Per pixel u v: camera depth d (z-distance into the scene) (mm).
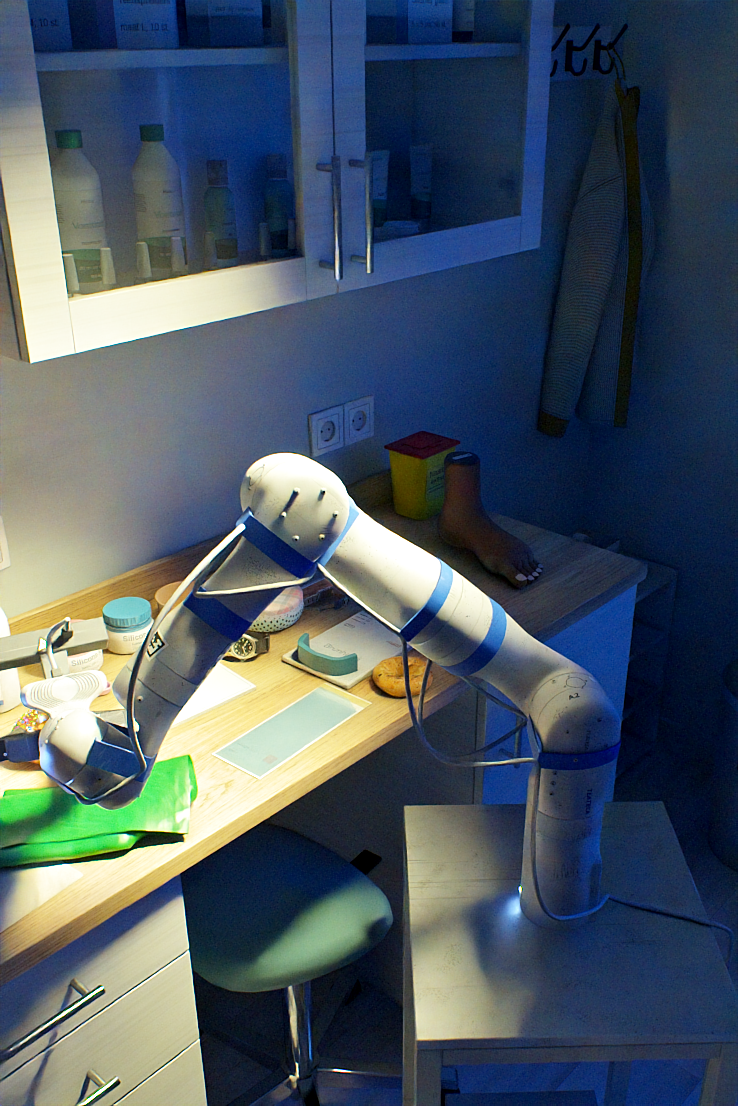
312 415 2057
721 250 2444
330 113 1485
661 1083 2090
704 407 2604
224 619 1046
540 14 1739
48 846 1290
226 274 1439
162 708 1054
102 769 1045
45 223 1230
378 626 1778
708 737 2922
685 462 2688
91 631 1259
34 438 1646
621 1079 1823
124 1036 1361
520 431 2603
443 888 1431
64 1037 1284
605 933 1362
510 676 1253
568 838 1299
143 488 1827
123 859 1300
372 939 1665
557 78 2269
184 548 1935
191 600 1039
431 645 1157
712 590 2763
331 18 1438
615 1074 1816
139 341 1731
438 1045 1223
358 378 2131
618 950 1337
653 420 2708
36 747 1246
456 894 1421
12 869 1282
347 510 1060
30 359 1268
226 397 1899
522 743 1899
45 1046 1264
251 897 1764
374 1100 2054
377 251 1633
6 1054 1170
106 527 1795
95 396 1702
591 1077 2101
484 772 1831
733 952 2384
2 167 1174
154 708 1050
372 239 1562
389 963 2217
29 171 1198
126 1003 1345
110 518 1796
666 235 2518
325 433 2109
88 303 1302
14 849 1283
